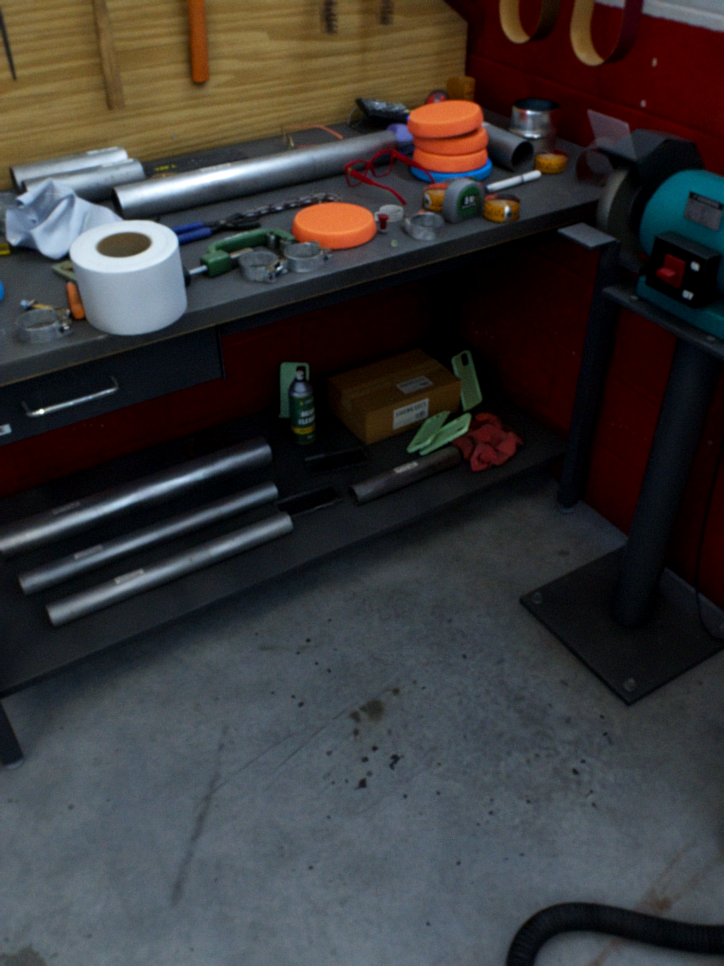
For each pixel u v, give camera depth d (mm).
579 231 1561
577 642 1970
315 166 1744
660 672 1902
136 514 2073
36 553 1972
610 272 1901
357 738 1803
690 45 1637
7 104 1674
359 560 2211
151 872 1586
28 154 1741
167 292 1281
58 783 1728
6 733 1689
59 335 1284
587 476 2330
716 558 2026
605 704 1862
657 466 1726
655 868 1583
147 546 1954
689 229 1425
